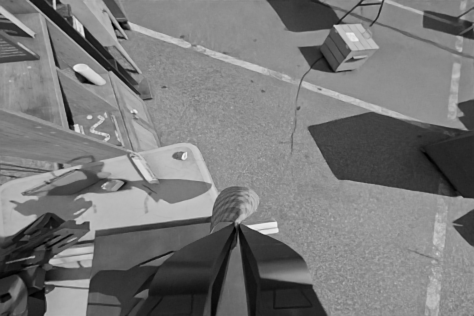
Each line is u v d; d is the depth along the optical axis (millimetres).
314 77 1672
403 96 1729
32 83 521
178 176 500
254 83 1560
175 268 52
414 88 1787
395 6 2265
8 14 510
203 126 1357
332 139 1459
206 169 523
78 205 445
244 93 1510
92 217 440
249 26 1804
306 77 1659
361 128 1534
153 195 474
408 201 1351
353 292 1094
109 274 369
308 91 1604
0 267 197
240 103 1470
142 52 1527
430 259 1221
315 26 1932
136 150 815
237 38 1724
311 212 1232
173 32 1649
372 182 1369
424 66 1925
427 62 1955
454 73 1947
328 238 1186
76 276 397
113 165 488
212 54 1615
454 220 1343
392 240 1234
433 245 1257
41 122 426
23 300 183
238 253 412
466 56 2082
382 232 1244
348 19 2048
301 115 1503
